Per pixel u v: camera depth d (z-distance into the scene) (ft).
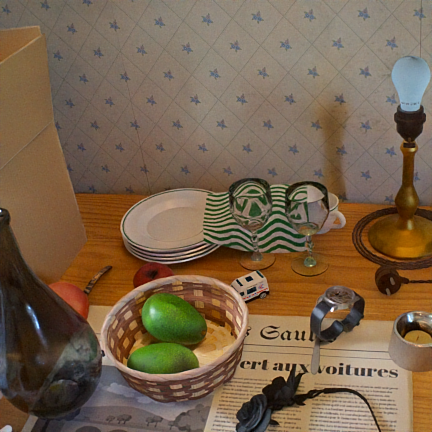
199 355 2.863
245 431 2.463
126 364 2.878
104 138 4.096
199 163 4.008
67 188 3.549
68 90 3.955
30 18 3.723
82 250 3.732
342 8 3.196
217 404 2.629
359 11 3.180
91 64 3.800
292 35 3.358
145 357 2.626
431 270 3.164
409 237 3.301
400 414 2.451
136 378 2.558
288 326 2.965
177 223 3.658
